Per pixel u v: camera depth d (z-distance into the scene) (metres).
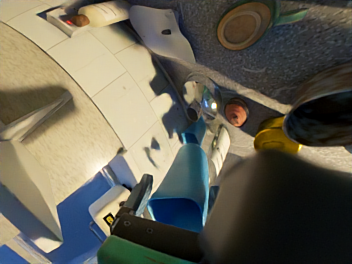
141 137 0.296
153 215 0.121
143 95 0.263
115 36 0.213
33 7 0.191
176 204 0.122
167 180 0.104
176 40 0.097
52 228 0.108
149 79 0.246
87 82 0.264
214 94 0.093
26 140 0.314
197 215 0.087
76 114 0.295
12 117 0.299
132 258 0.053
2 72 0.267
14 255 0.617
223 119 0.112
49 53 0.245
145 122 0.284
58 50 0.242
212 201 0.054
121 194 0.390
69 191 0.349
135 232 0.065
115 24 0.195
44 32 0.225
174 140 0.291
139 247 0.056
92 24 0.165
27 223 0.100
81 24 0.163
